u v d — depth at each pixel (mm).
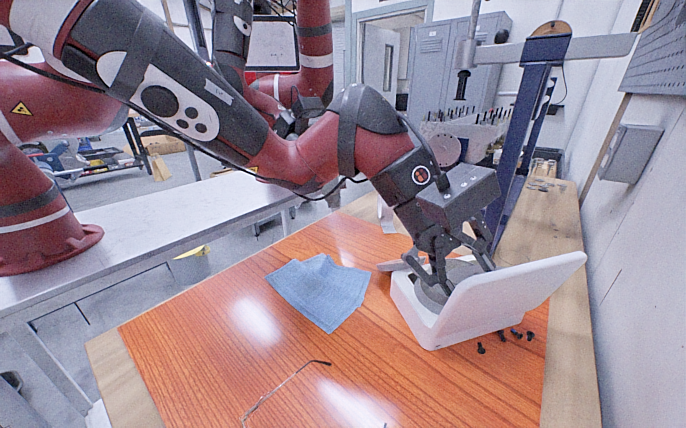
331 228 723
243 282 521
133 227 682
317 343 396
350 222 755
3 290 468
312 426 298
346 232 703
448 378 348
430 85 2509
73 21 205
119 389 339
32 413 503
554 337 408
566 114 2304
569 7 2068
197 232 660
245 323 430
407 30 3851
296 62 877
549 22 2077
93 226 667
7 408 467
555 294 493
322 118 357
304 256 602
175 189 941
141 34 229
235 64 587
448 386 338
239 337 406
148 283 1809
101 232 639
